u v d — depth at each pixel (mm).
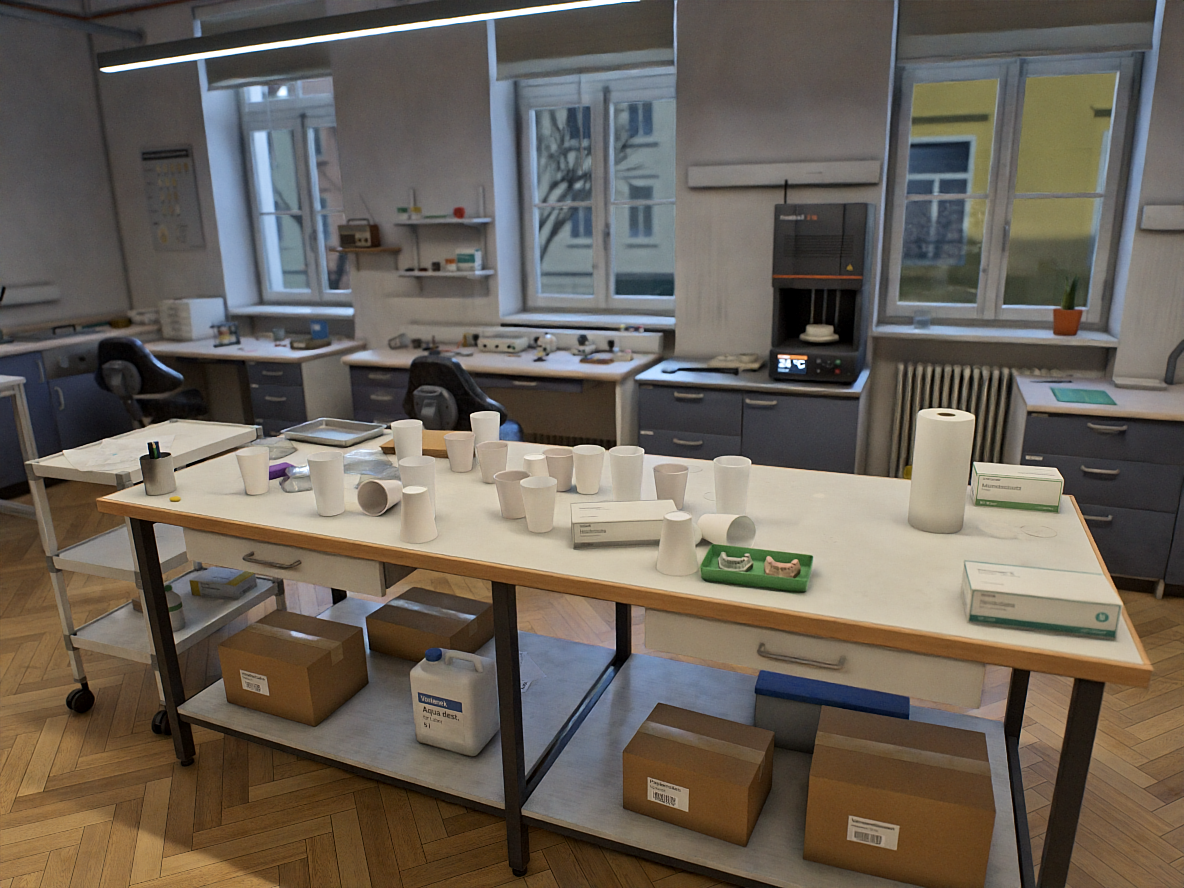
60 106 5417
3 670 2916
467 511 1994
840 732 1811
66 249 5560
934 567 1629
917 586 1548
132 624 2688
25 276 5316
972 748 1743
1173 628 3064
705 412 3878
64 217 5524
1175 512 3177
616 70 4274
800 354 3697
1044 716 2550
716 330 4408
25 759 2418
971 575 1440
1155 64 3399
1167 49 3339
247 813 2193
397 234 5016
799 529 1841
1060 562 1638
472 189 4742
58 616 3326
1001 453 4202
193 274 5749
